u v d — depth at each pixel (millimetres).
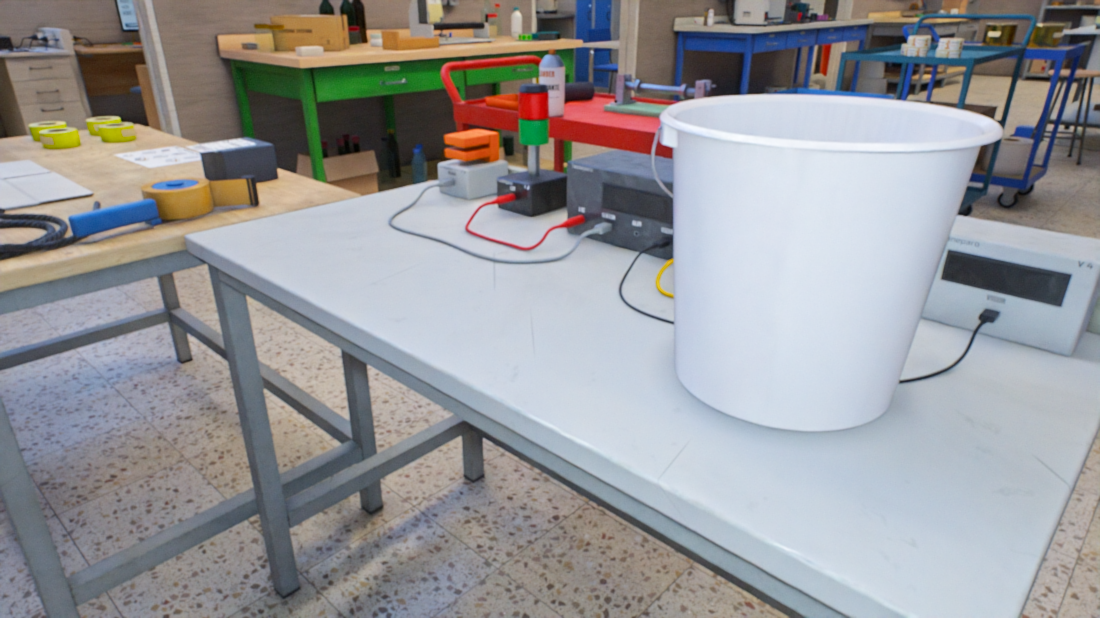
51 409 2139
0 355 2028
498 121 1914
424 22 3754
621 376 734
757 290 593
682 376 712
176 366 2382
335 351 2480
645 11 5622
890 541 514
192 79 3344
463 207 1321
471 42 3935
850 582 479
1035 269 766
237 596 1474
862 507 547
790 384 619
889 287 575
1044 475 585
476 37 3986
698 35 5846
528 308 894
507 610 1437
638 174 1046
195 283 3066
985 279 802
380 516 1695
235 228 1201
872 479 579
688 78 6320
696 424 652
